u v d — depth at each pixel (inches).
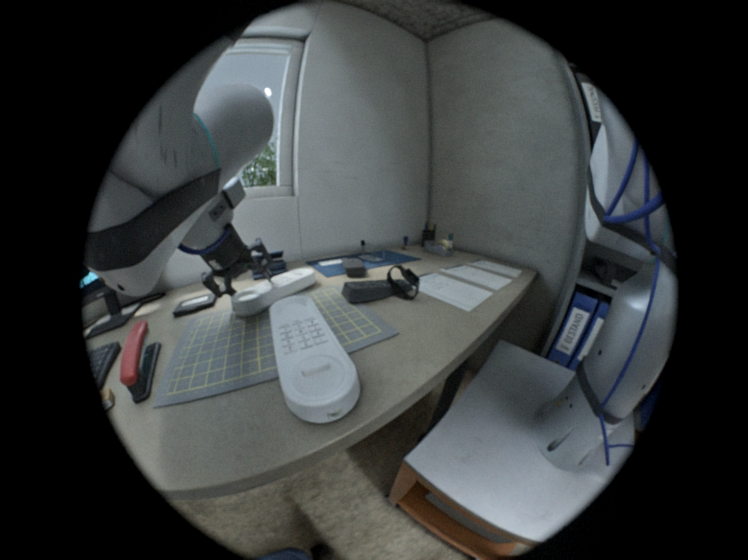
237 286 17.65
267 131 5.13
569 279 15.70
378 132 28.24
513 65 13.43
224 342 8.85
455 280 19.80
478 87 21.65
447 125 31.16
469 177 32.20
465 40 15.63
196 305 11.98
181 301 12.47
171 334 8.58
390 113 27.80
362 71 20.66
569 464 4.45
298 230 26.85
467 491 5.65
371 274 21.38
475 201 32.96
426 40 21.26
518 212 26.71
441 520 10.19
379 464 23.14
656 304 2.01
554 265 23.68
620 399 3.11
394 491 12.02
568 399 6.44
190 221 3.16
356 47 17.08
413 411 33.21
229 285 11.12
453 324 11.72
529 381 11.95
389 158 31.78
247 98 3.34
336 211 29.62
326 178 26.46
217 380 6.28
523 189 24.58
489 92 20.70
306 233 27.82
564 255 21.85
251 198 23.12
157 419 3.24
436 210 41.33
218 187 3.83
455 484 6.16
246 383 6.54
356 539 11.21
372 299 14.74
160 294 14.70
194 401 4.94
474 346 10.39
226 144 3.23
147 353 5.85
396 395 6.84
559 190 19.50
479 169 29.89
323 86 19.03
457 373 18.16
